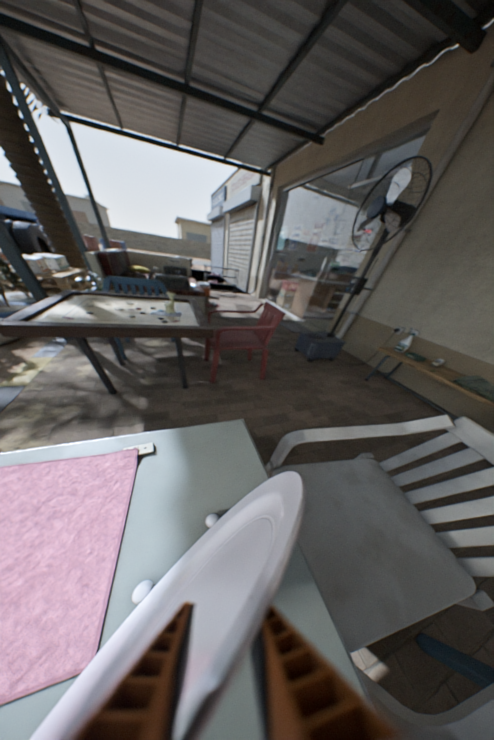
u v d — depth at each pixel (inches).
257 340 66.08
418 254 72.96
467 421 21.15
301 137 101.68
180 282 122.43
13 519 9.85
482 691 9.83
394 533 21.51
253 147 126.26
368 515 22.76
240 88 82.10
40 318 36.29
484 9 49.08
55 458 12.80
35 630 7.25
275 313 58.17
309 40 59.82
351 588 17.31
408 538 21.28
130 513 10.79
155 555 9.48
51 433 42.38
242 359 84.72
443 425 21.91
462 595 17.90
